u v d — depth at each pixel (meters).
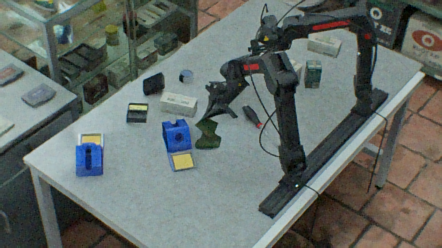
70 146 2.414
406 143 3.552
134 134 2.466
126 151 2.402
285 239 3.075
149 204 2.227
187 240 2.124
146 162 2.366
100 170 2.292
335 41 2.824
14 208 2.627
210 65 2.774
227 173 2.337
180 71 2.699
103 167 2.323
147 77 2.707
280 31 2.321
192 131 2.486
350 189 3.306
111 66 3.215
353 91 2.675
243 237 2.138
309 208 3.215
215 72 2.741
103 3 3.320
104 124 2.501
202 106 2.588
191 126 2.505
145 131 2.479
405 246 3.064
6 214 2.605
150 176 2.318
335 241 3.074
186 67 2.760
